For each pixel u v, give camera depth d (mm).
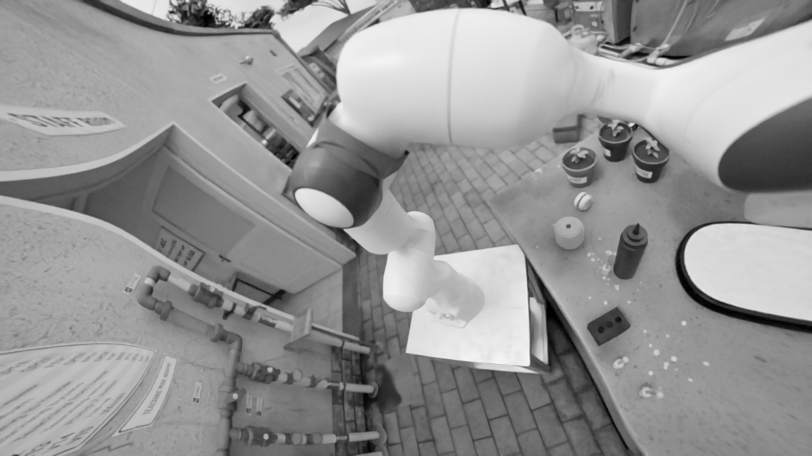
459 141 179
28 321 502
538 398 992
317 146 197
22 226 563
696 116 129
